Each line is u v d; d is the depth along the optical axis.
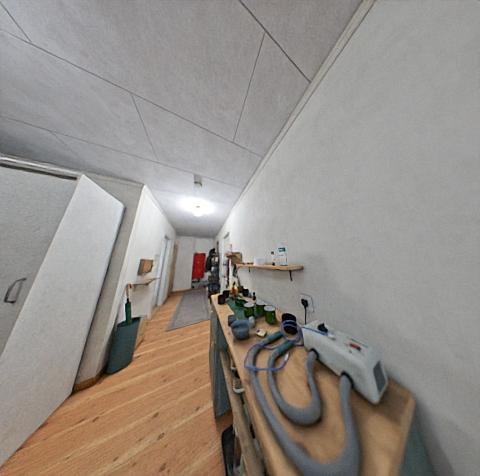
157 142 1.037
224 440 0.660
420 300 0.329
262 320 0.733
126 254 1.334
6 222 0.700
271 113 0.862
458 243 0.285
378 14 0.456
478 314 0.259
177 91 0.732
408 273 0.351
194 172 1.402
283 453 0.228
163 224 2.539
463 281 0.277
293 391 0.334
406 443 0.263
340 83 0.577
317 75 0.681
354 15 0.514
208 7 0.491
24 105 0.763
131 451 0.635
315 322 0.524
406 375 0.341
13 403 0.629
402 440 0.244
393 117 0.401
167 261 3.101
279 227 0.952
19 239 0.706
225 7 0.492
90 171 1.322
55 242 0.759
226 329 0.652
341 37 0.564
